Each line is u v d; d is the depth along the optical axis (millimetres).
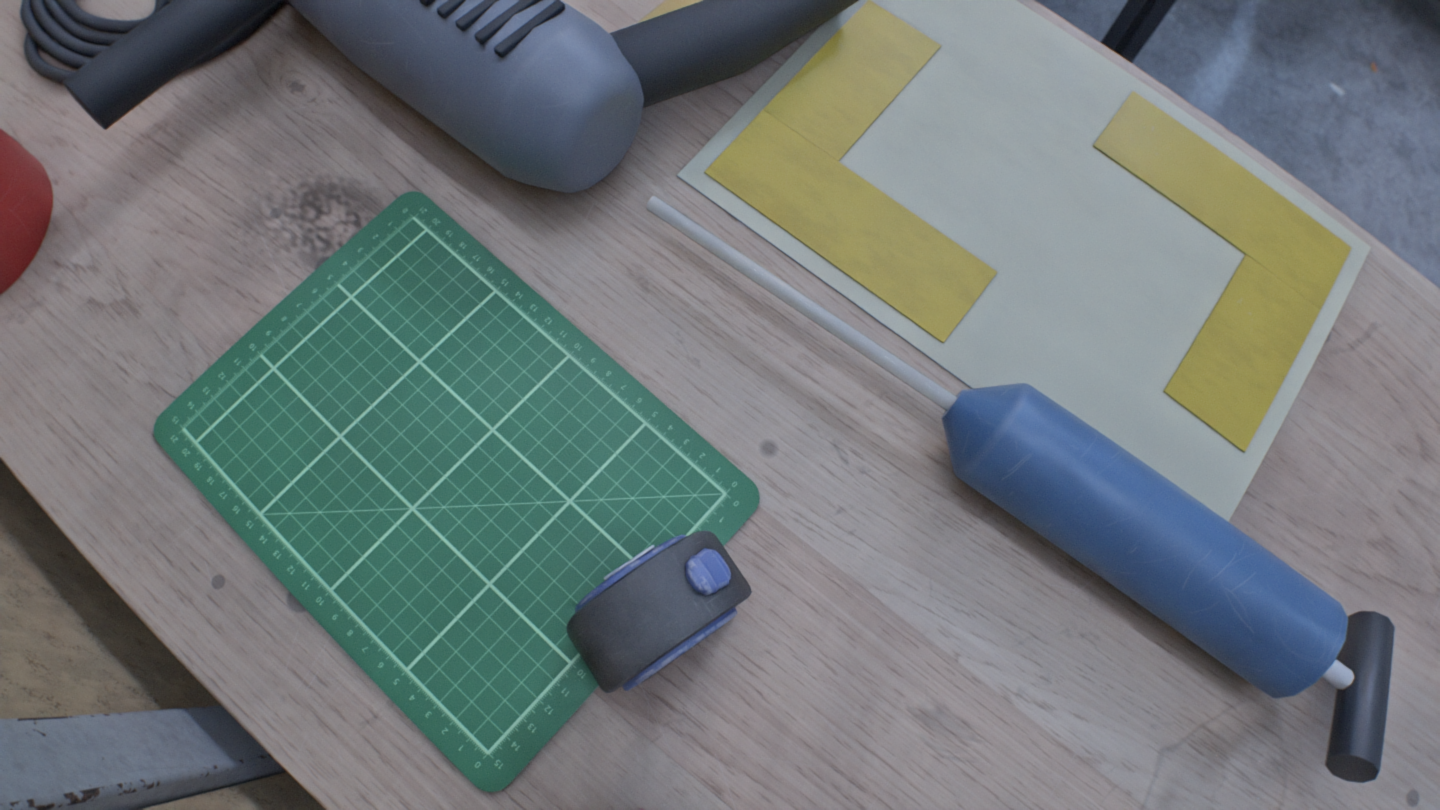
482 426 381
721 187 423
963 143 435
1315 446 393
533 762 343
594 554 366
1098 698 357
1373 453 393
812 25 426
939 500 381
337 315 395
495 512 370
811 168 427
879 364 373
